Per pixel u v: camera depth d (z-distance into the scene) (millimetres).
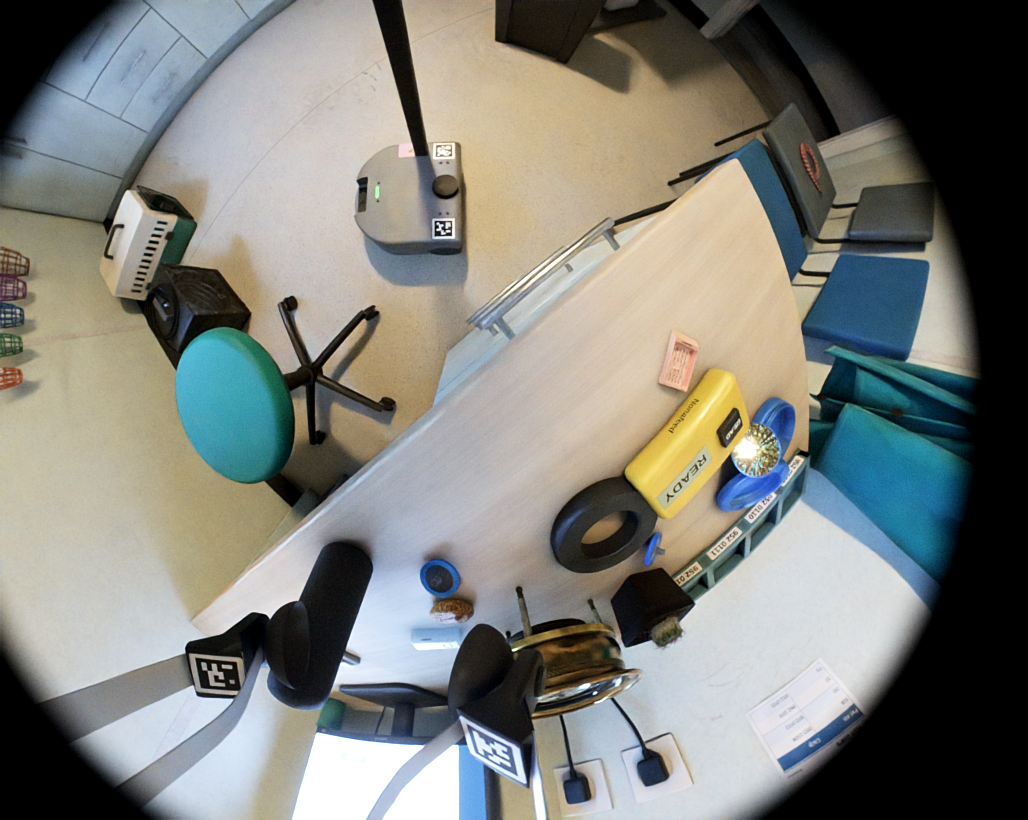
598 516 169
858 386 128
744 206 120
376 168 587
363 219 632
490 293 844
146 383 635
